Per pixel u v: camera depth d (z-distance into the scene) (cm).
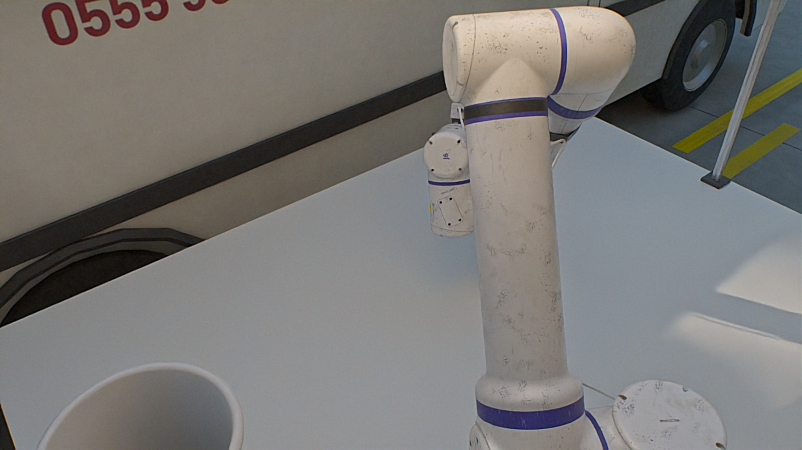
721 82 426.2
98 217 180.4
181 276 164.8
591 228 176.3
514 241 89.2
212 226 208.3
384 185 194.4
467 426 128.5
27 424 131.1
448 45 92.0
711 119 388.8
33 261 175.7
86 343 147.8
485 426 93.8
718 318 149.6
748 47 468.3
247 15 181.2
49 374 141.0
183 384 107.8
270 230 178.7
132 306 156.8
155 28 166.7
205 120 188.5
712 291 156.5
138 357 144.2
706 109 398.4
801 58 452.1
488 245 91.3
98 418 105.1
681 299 154.6
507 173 88.5
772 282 158.5
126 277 164.9
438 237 174.7
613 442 92.6
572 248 170.0
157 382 107.7
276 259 169.1
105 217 181.7
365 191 192.2
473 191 93.1
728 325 147.9
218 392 103.7
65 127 164.2
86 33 156.8
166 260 169.7
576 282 159.9
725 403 131.4
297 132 210.5
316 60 203.3
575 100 97.2
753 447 123.6
